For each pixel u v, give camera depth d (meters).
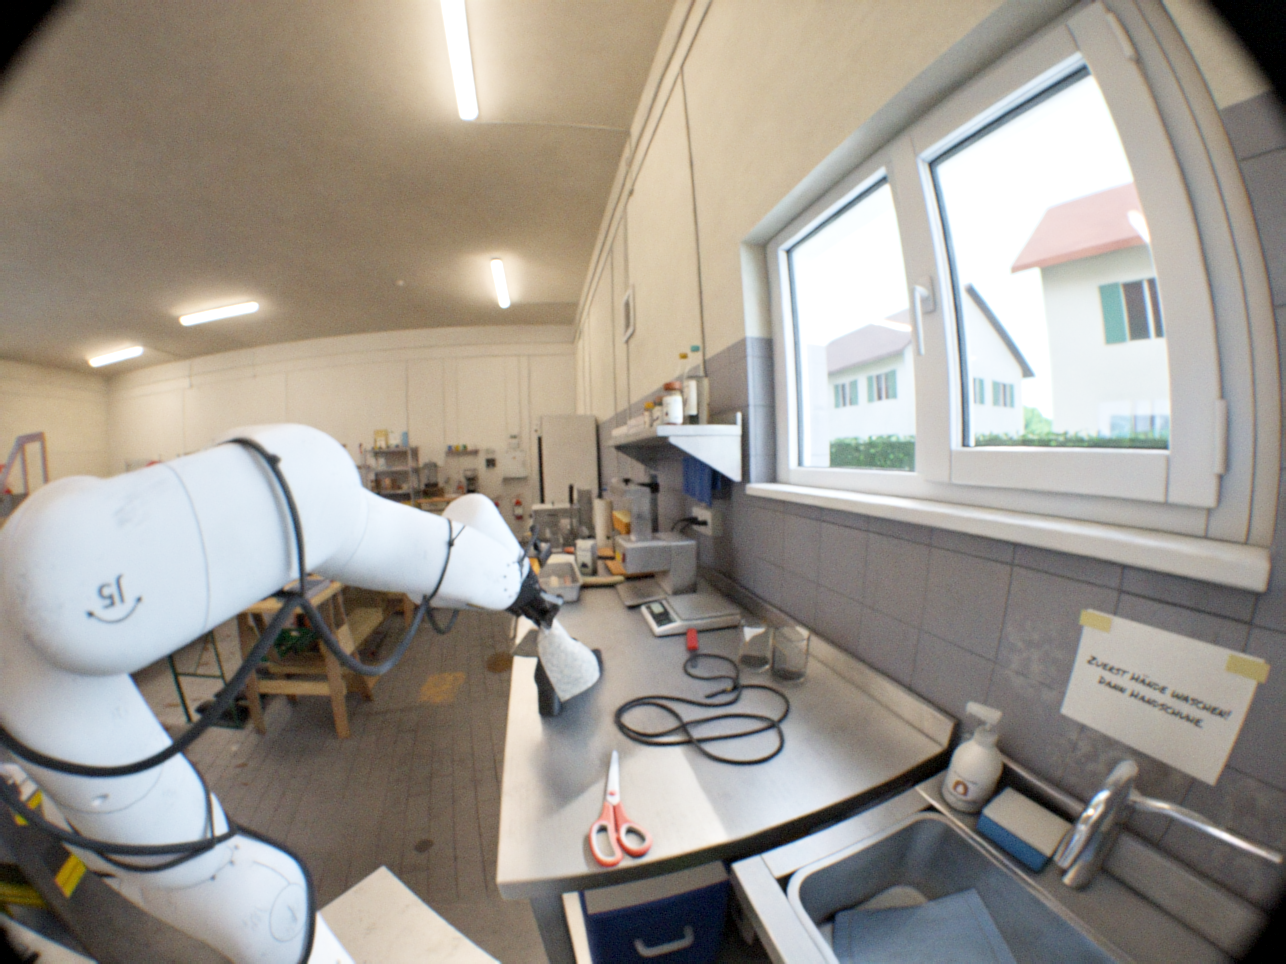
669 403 1.188
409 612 2.954
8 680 0.066
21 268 1.268
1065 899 0.207
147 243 2.009
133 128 0.980
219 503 0.137
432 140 2.107
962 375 0.581
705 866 0.609
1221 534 0.206
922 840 0.396
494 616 3.457
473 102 1.786
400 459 6.229
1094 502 0.370
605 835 0.425
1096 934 0.153
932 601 0.580
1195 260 0.184
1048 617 0.381
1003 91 0.328
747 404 1.182
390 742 1.688
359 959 0.281
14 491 2.604
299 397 5.689
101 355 3.587
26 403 2.743
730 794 0.486
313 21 0.965
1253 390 0.160
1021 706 0.403
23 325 1.917
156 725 0.143
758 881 0.357
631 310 2.448
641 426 1.494
